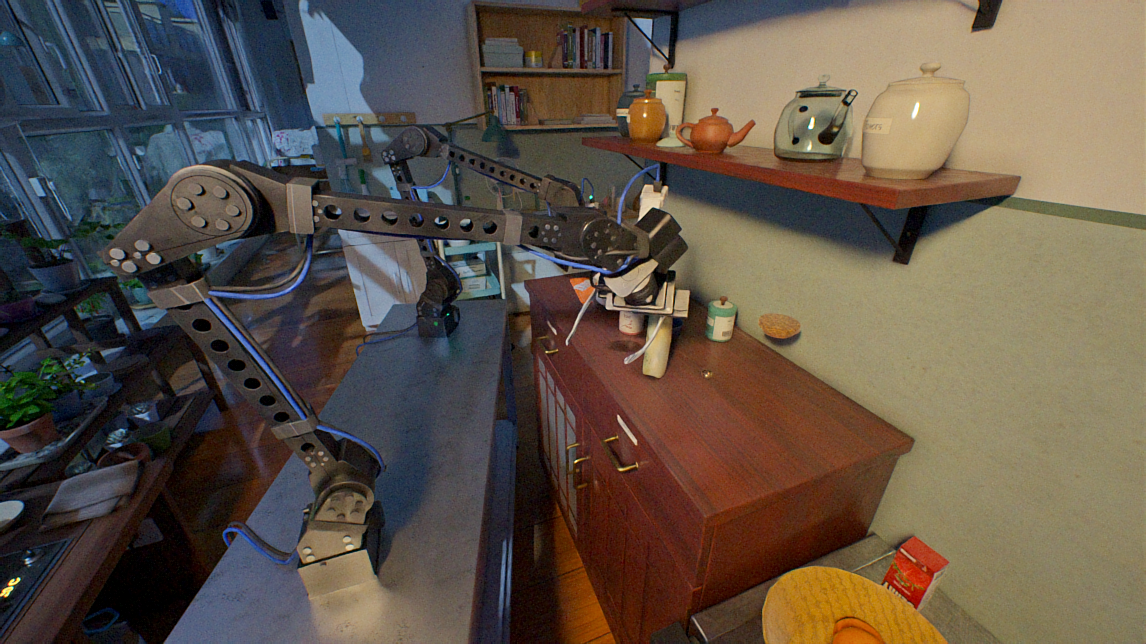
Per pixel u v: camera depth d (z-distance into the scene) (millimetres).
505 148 2918
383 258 2600
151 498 1058
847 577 612
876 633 563
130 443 1558
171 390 1968
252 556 677
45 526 956
